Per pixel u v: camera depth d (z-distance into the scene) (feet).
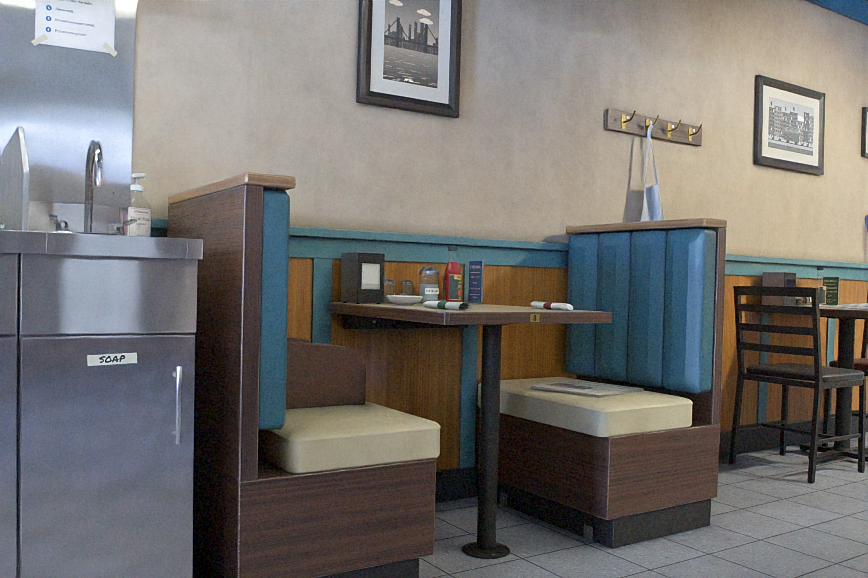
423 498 6.836
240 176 5.984
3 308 5.058
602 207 11.205
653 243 9.338
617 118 11.230
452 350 9.836
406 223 9.468
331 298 8.895
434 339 9.687
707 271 8.825
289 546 6.171
